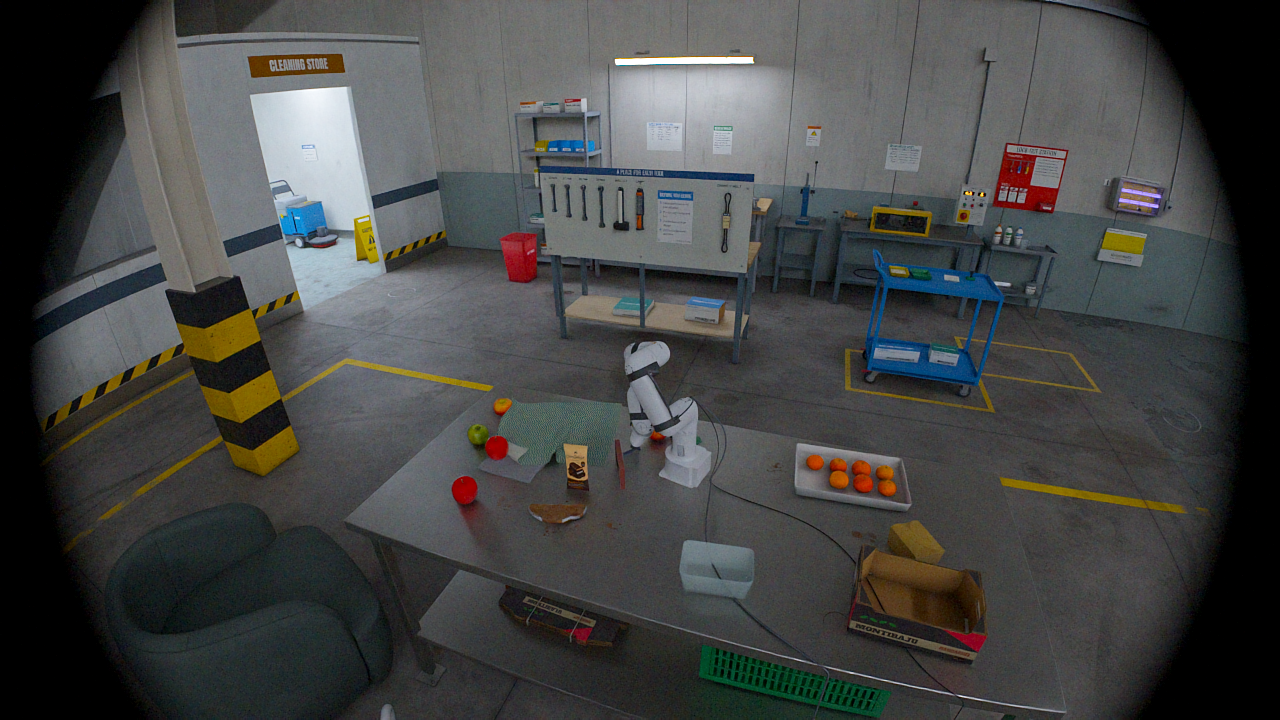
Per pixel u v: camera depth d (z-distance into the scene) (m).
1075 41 4.271
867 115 5.229
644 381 1.567
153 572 1.673
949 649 1.150
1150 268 4.860
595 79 5.958
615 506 1.650
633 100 5.931
